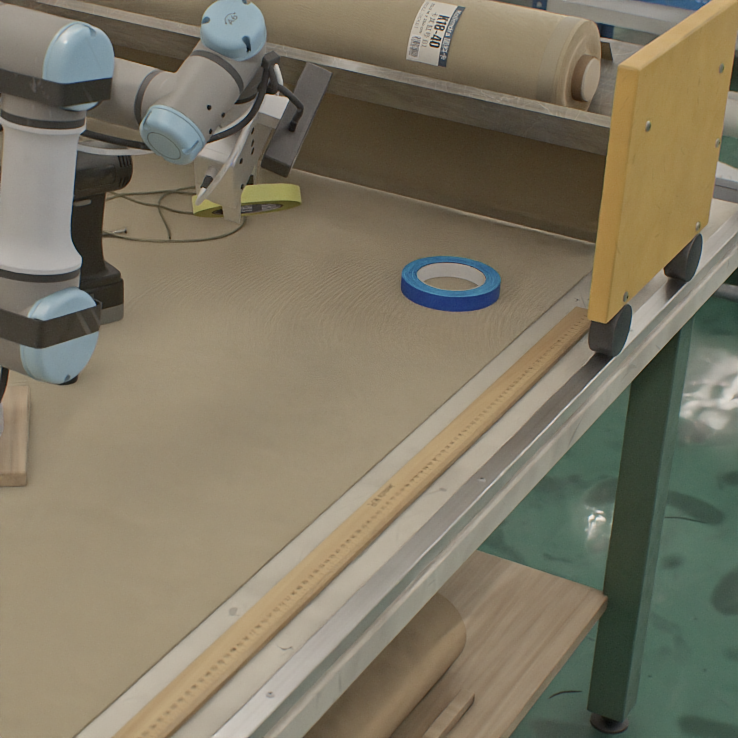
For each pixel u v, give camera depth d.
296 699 1.493
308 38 2.150
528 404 1.976
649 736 2.848
